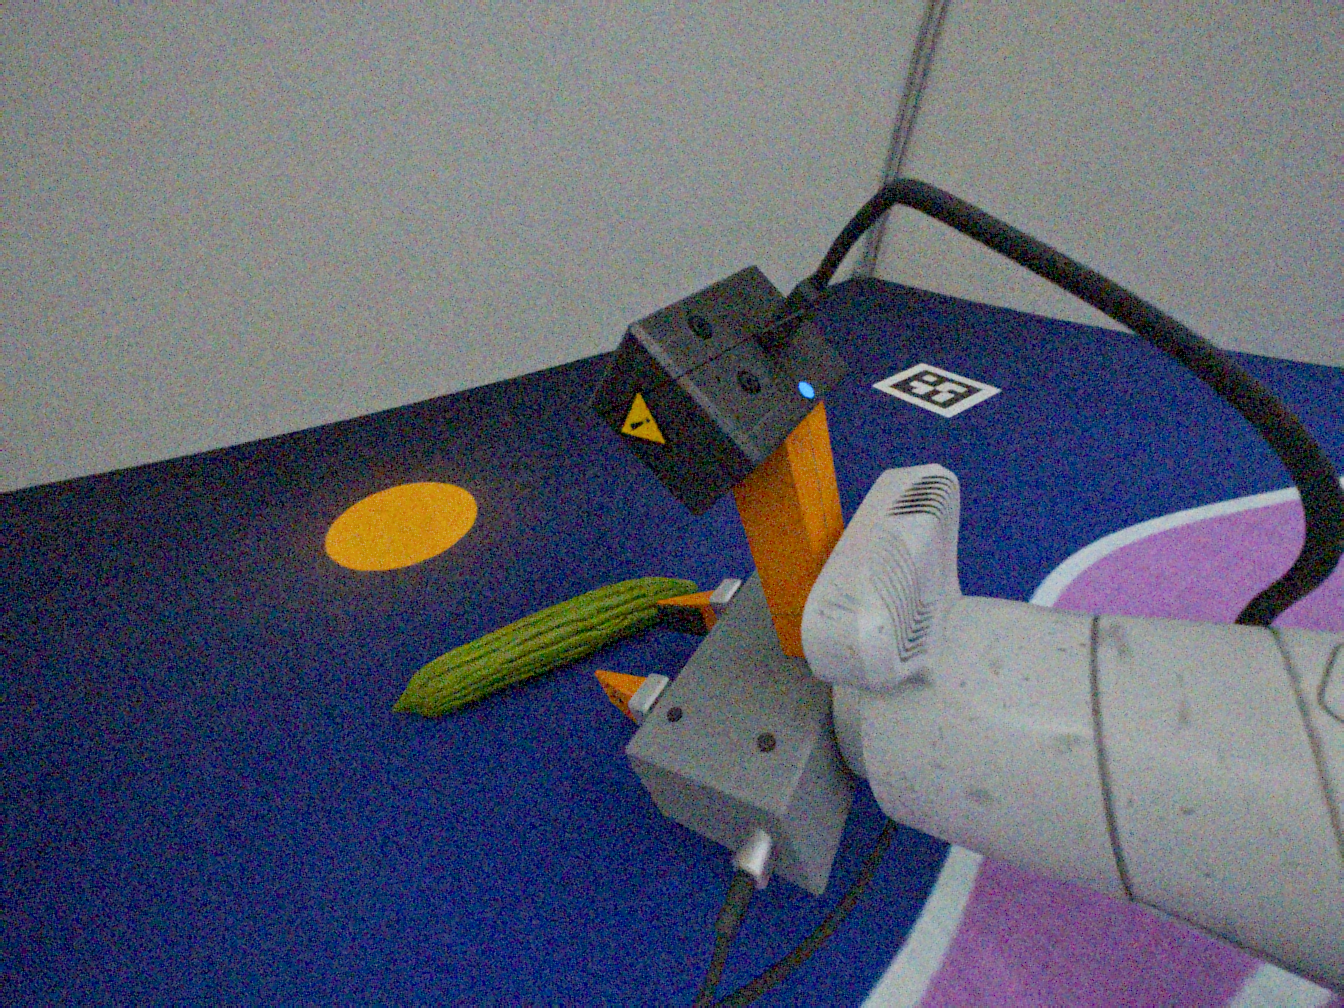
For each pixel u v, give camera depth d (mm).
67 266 416
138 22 384
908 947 224
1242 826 109
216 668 329
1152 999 219
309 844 255
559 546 406
